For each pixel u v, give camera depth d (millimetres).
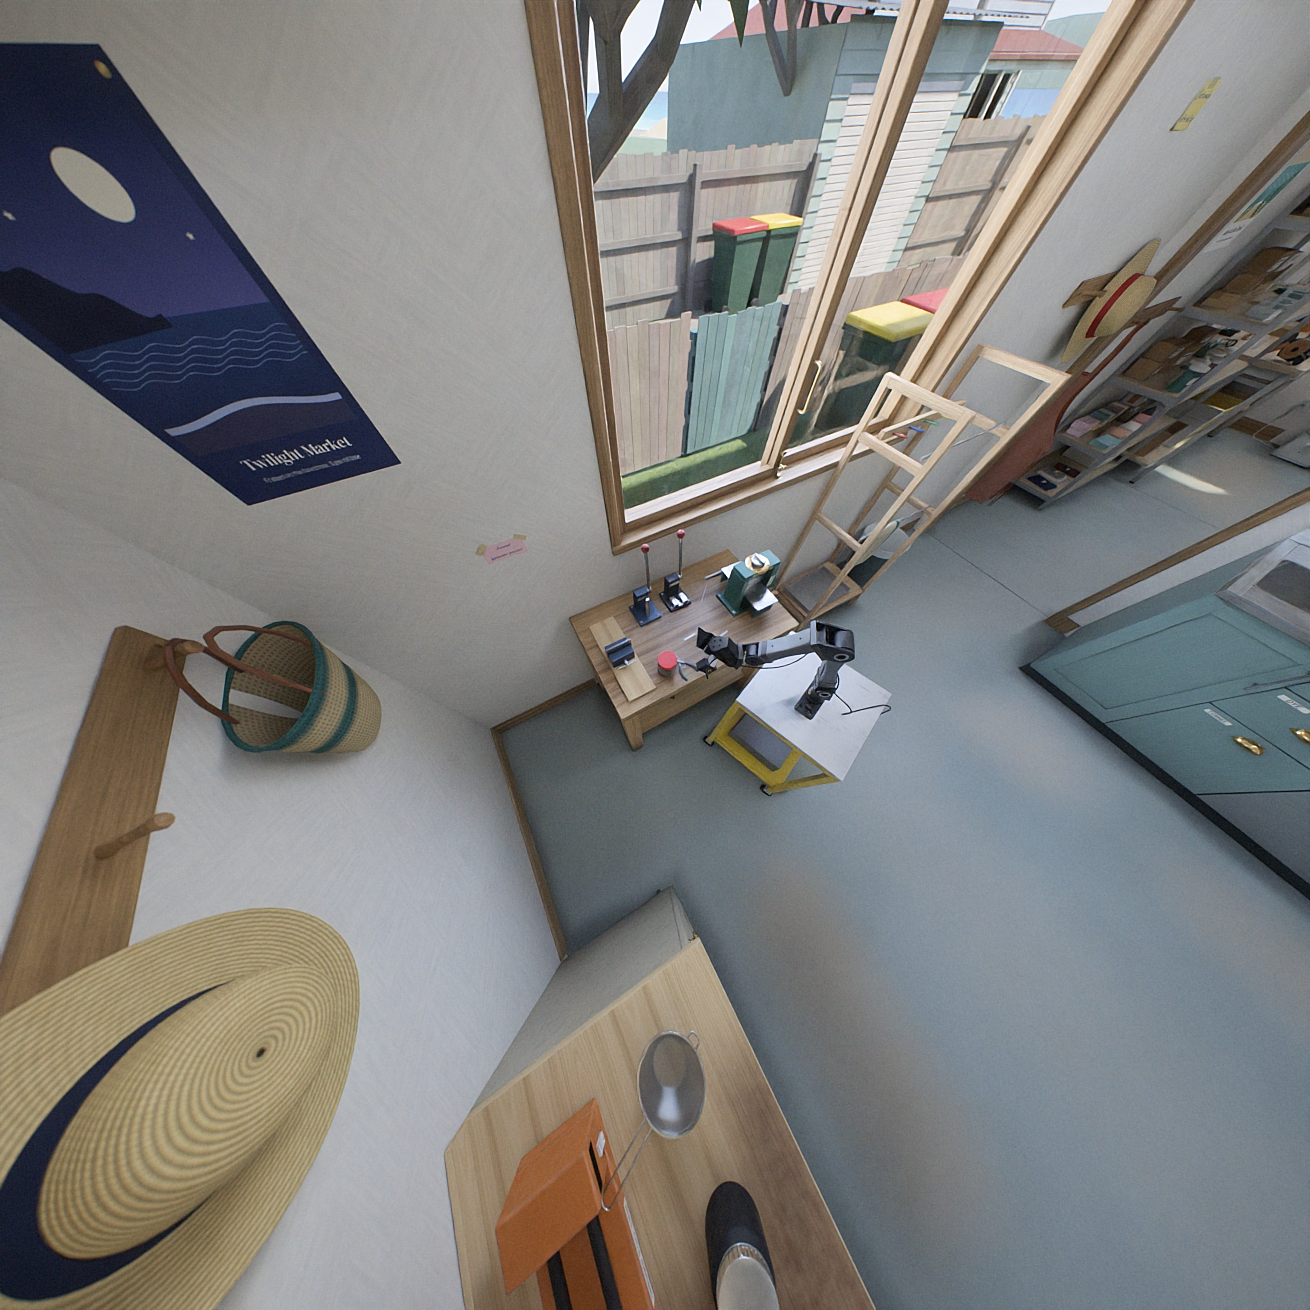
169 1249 293
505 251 528
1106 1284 1033
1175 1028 1309
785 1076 1256
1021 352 1509
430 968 751
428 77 394
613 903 1527
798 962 1419
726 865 1597
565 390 723
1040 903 1512
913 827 1671
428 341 564
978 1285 1034
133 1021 332
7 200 339
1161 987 1369
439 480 740
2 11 285
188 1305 292
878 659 2160
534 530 967
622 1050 695
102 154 343
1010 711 1973
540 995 1107
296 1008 378
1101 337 1630
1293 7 858
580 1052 694
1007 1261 1055
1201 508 2883
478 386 644
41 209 349
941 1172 1142
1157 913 1490
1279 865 1540
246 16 328
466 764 1379
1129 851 1610
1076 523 2801
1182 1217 1092
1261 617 1268
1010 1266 1050
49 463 474
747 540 1619
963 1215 1098
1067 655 1838
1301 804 1386
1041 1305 1016
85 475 497
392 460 668
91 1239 249
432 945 786
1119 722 1770
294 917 489
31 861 349
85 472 495
